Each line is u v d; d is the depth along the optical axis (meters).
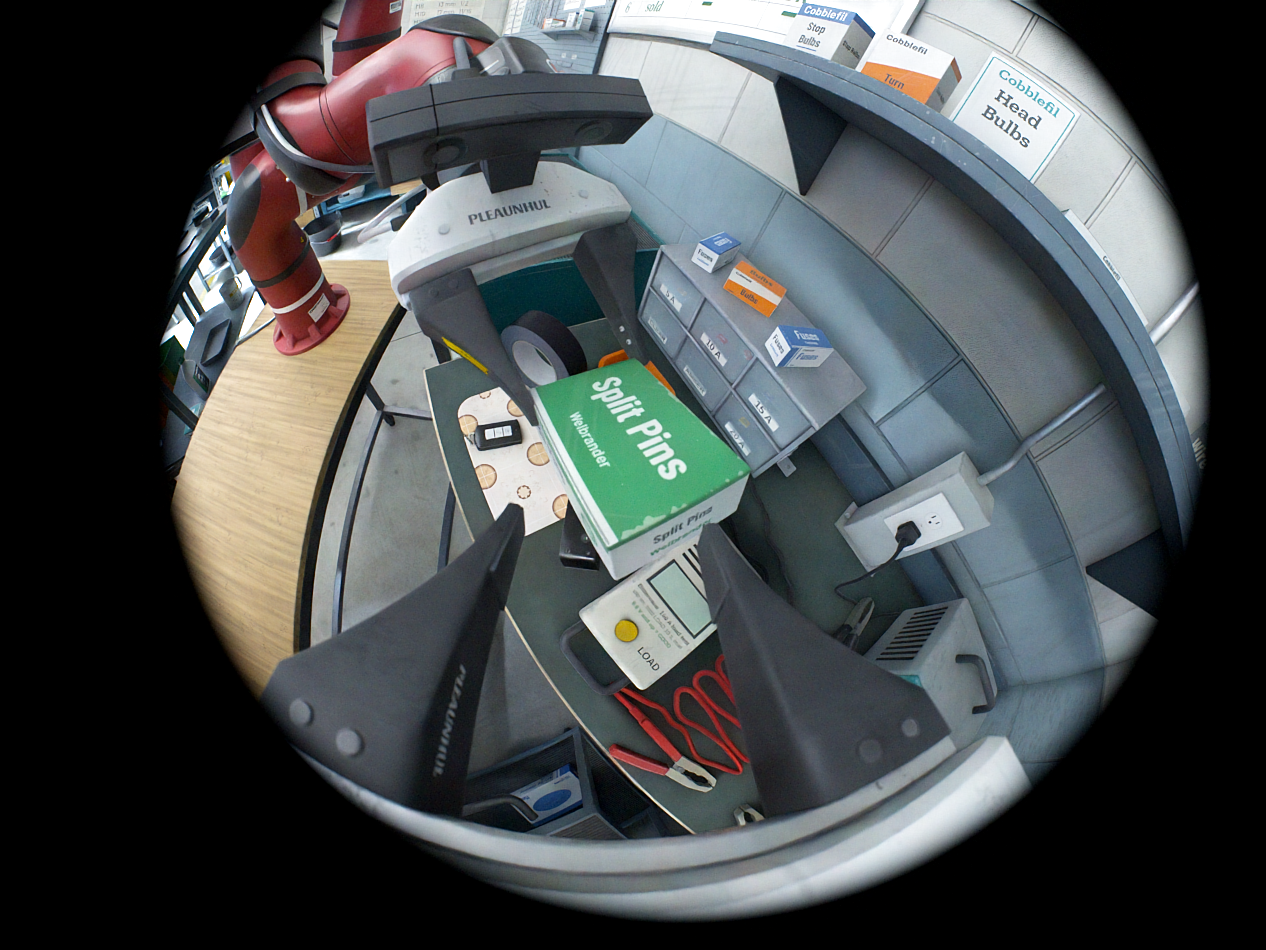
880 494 0.514
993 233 0.270
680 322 0.538
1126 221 0.106
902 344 0.433
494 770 0.422
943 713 0.208
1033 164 0.131
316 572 0.609
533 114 0.087
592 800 0.278
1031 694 0.229
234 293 0.536
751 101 0.454
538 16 0.775
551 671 0.270
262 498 0.208
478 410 0.416
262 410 0.261
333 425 0.330
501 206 0.126
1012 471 0.325
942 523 0.352
